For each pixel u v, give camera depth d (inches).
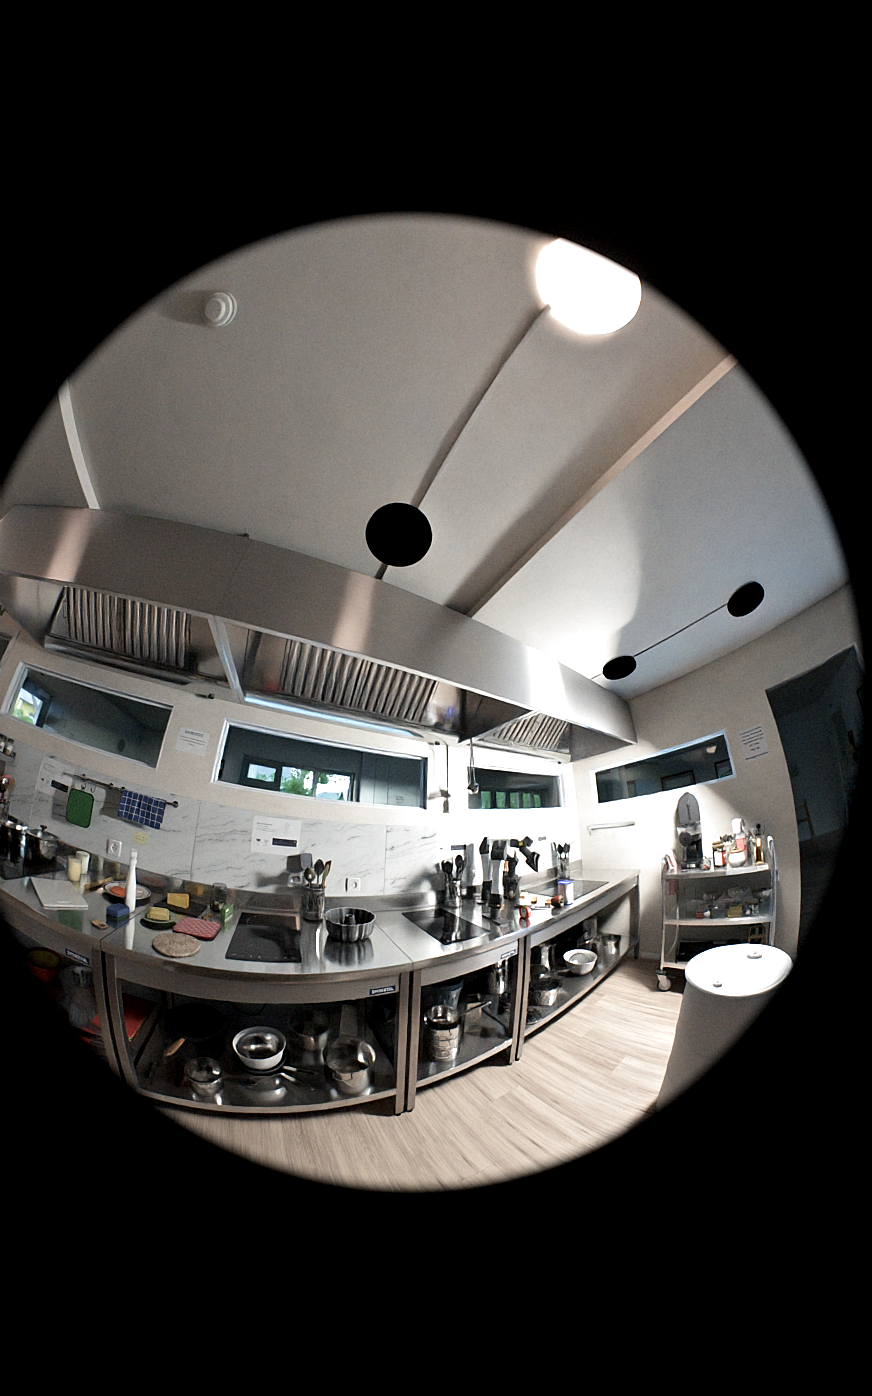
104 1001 11.54
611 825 87.94
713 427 13.68
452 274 9.88
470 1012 39.80
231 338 13.37
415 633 46.79
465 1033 37.08
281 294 10.45
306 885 51.27
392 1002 44.25
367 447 28.69
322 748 161.43
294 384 20.31
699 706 65.38
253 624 33.81
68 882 21.03
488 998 49.45
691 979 17.10
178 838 43.73
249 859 49.71
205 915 35.66
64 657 38.16
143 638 44.60
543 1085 23.03
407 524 36.61
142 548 28.10
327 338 16.03
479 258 7.87
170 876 39.73
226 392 19.10
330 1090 20.76
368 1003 45.27
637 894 67.96
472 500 35.29
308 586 40.03
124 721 139.92
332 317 13.94
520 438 26.03
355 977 29.38
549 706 58.68
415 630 47.04
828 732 60.89
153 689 50.59
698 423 14.48
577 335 13.05
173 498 30.42
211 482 29.90
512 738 89.33
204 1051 20.33
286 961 28.80
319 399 22.47
